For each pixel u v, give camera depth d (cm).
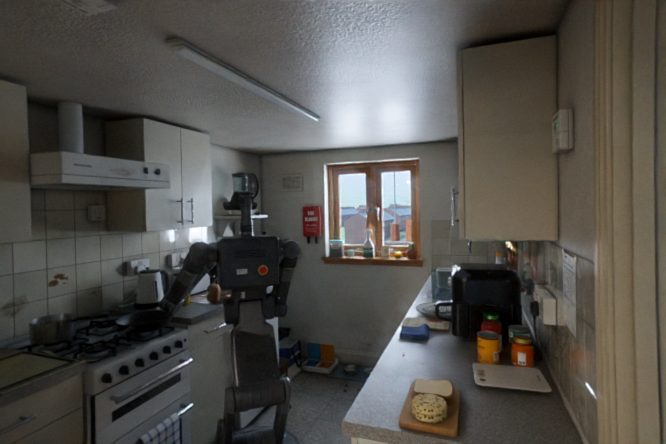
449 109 222.7
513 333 146.6
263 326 187.0
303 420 271.3
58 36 121.1
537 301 136.1
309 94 188.0
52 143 201.0
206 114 223.2
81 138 196.6
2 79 159.7
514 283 158.7
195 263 184.2
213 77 160.7
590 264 88.3
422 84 175.6
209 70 152.5
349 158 365.0
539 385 120.7
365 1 103.4
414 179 357.7
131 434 171.7
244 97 190.7
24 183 160.5
